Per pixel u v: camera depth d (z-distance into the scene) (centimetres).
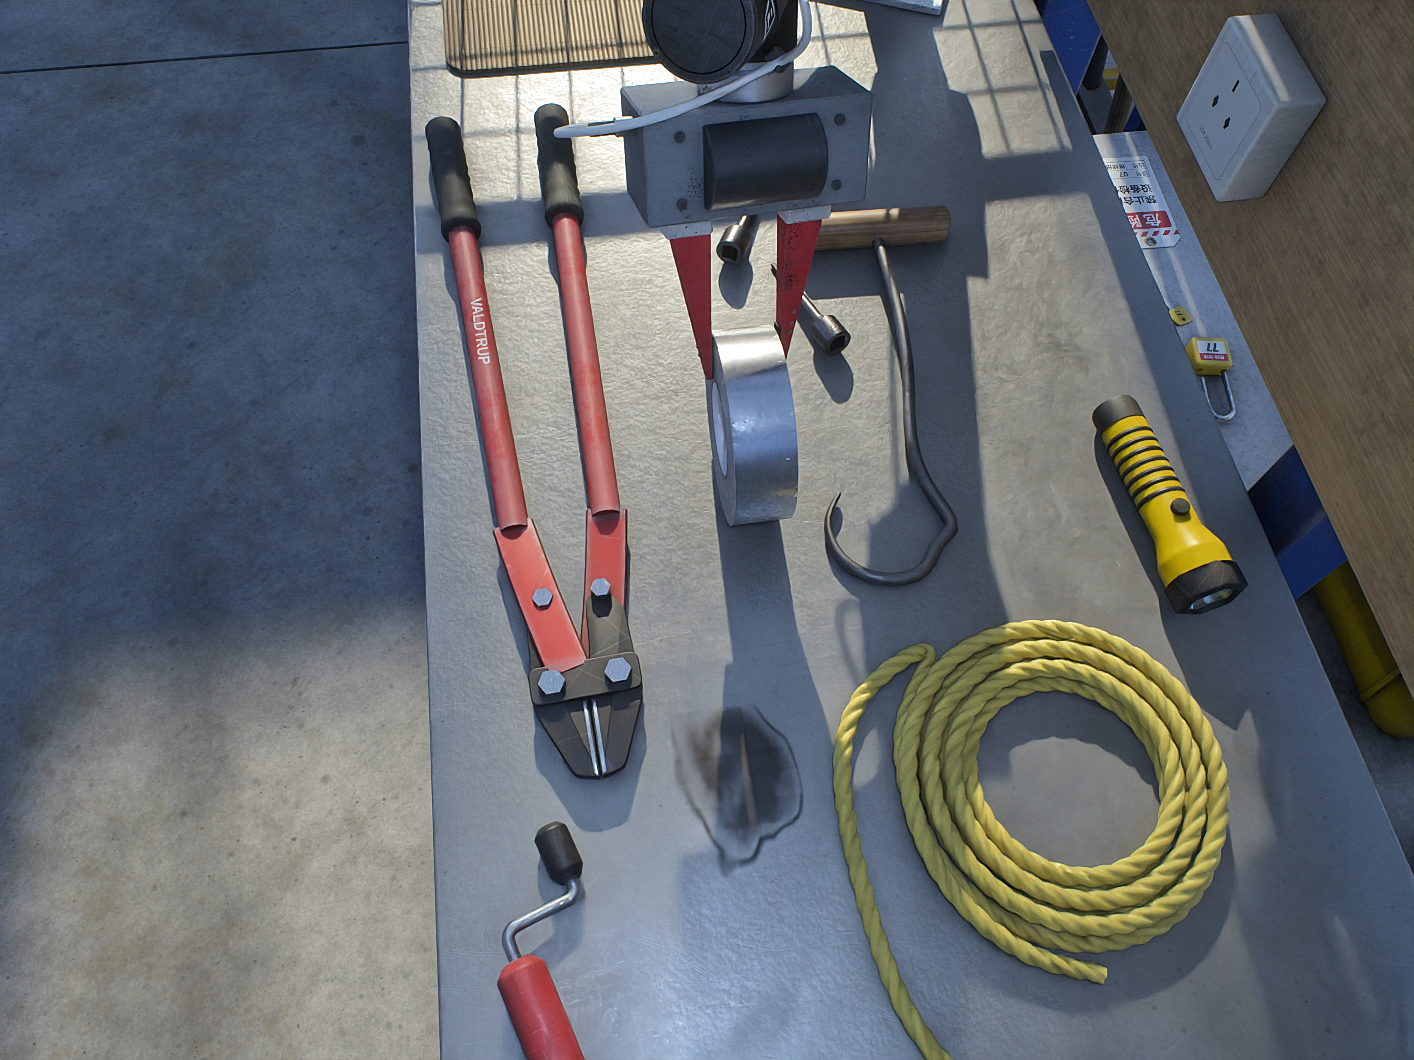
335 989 141.3
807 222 67.2
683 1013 63.6
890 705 72.8
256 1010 139.9
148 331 189.4
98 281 194.2
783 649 74.5
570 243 87.3
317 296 194.0
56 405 181.8
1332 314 68.4
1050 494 80.8
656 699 72.5
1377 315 64.6
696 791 69.7
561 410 83.0
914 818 67.3
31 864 147.5
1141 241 125.2
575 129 58.7
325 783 153.7
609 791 69.6
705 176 60.9
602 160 95.3
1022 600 76.7
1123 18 89.0
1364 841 69.5
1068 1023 64.0
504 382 84.1
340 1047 138.2
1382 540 66.4
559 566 76.9
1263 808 70.3
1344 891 68.0
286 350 188.3
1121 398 80.8
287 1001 140.5
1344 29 64.5
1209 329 119.7
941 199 94.3
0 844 148.6
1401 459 64.0
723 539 78.3
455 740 70.8
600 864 67.5
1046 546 78.8
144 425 180.4
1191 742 69.8
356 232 201.2
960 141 97.7
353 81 219.7
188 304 192.4
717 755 70.8
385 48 224.5
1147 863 66.3
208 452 178.4
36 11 226.7
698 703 72.5
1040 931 65.4
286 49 223.5
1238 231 77.1
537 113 93.9
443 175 89.8
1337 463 69.7
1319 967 65.8
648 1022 63.4
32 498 173.5
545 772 70.0
